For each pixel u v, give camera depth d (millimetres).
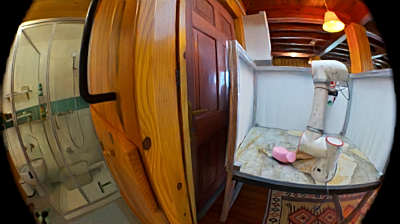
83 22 502
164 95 278
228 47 476
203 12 661
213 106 881
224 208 678
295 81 901
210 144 888
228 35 1054
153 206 114
